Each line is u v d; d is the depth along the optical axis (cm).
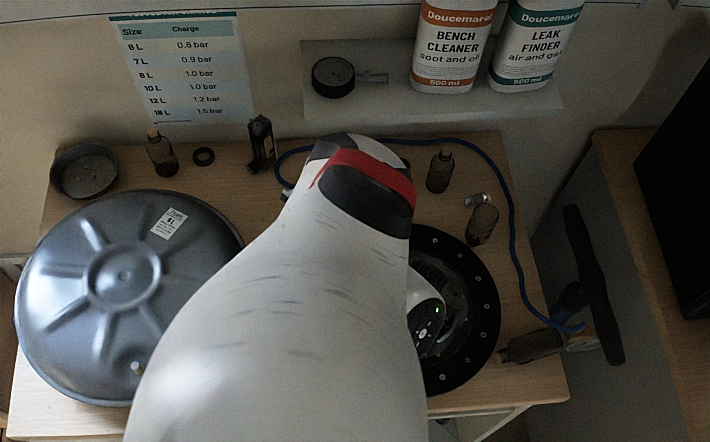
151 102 90.2
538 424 141.7
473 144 101.2
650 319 91.2
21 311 75.9
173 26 77.8
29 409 76.0
